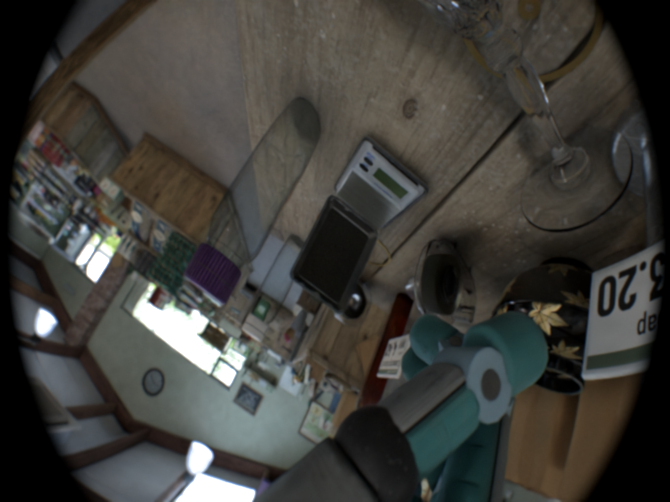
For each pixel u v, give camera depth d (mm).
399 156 265
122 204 3134
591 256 228
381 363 425
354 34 199
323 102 263
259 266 5276
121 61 2289
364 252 355
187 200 3116
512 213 244
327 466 60
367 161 272
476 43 163
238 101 1930
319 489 56
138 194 3030
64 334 6296
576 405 414
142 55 2067
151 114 2789
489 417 72
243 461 6355
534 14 135
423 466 64
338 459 61
